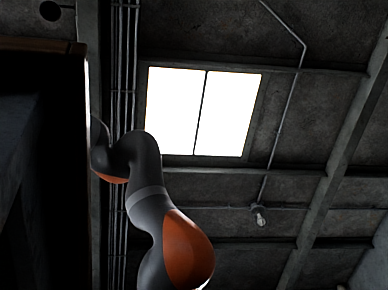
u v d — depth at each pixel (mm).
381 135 2573
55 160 494
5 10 1833
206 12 1956
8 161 323
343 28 2103
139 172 1148
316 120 2434
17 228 430
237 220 2870
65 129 470
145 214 1063
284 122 2411
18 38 423
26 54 402
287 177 2684
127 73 1962
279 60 2152
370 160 2690
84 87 432
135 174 1150
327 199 2685
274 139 2478
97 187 2325
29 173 430
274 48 2116
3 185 308
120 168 1219
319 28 2085
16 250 450
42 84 433
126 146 1211
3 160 321
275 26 2046
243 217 2860
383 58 2111
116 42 1866
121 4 1762
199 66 2043
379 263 3090
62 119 461
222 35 2035
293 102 2334
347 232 3111
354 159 2666
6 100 401
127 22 1821
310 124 2446
